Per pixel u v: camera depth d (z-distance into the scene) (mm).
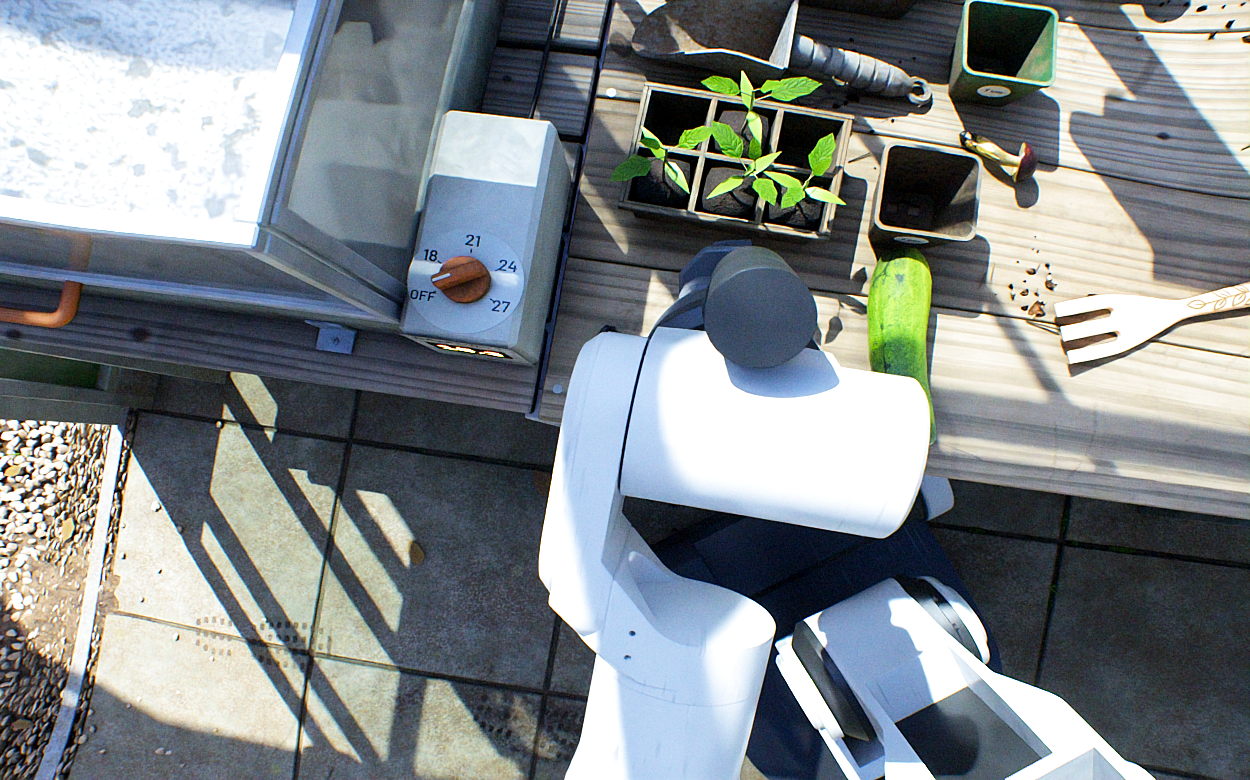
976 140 580
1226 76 592
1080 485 576
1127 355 581
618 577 255
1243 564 1355
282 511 1393
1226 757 1330
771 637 271
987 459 579
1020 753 557
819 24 601
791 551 1175
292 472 1397
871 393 246
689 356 253
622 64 602
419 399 1397
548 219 530
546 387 589
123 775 1369
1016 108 594
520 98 602
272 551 1389
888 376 258
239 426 1406
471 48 546
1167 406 578
